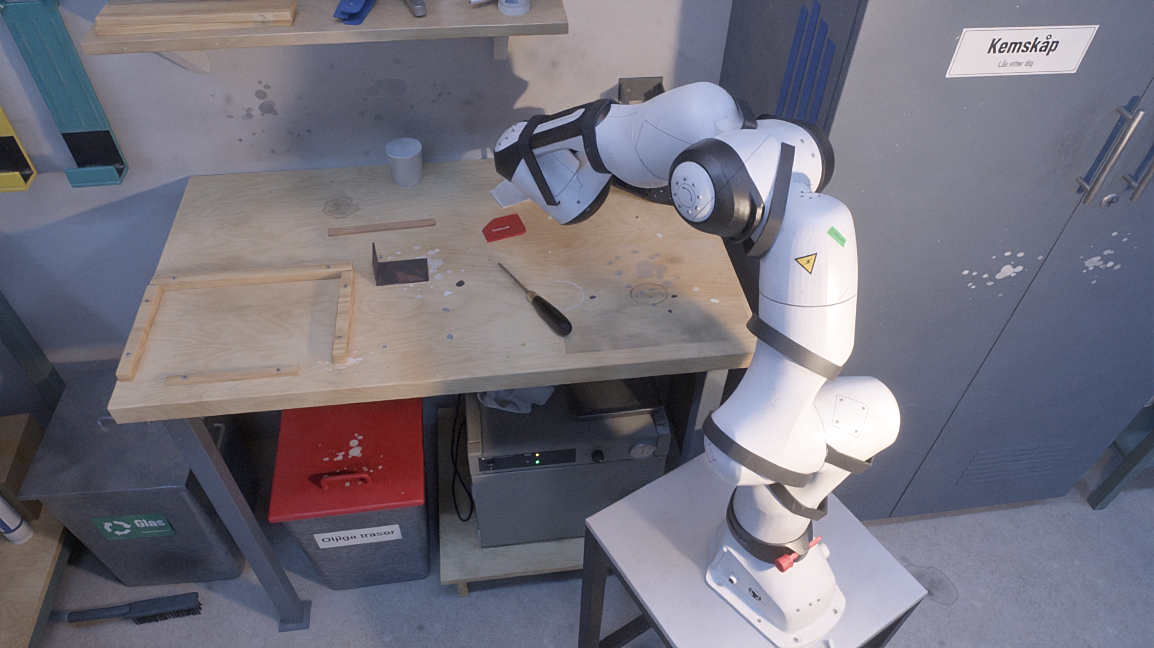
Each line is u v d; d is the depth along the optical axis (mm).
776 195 840
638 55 1509
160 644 1784
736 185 823
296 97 1471
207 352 1229
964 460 1839
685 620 1139
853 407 938
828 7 1064
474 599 1885
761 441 905
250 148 1534
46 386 1806
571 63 1501
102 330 1819
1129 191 1265
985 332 1486
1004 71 1062
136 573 1826
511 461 1584
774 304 872
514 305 1323
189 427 1264
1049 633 1862
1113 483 2026
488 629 1835
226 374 1188
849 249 839
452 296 1334
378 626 1831
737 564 1128
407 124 1546
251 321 1279
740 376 1587
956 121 1113
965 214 1250
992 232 1289
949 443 1771
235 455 1893
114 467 1579
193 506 1641
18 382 1902
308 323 1280
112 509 1612
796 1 1166
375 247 1418
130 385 1178
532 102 1550
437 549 1974
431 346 1252
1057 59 1059
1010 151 1168
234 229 1442
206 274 1326
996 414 1709
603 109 1024
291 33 1144
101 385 1727
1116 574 1974
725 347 1270
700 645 1114
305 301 1316
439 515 1898
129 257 1681
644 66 1528
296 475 1628
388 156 1503
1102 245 1352
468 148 1606
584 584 1405
